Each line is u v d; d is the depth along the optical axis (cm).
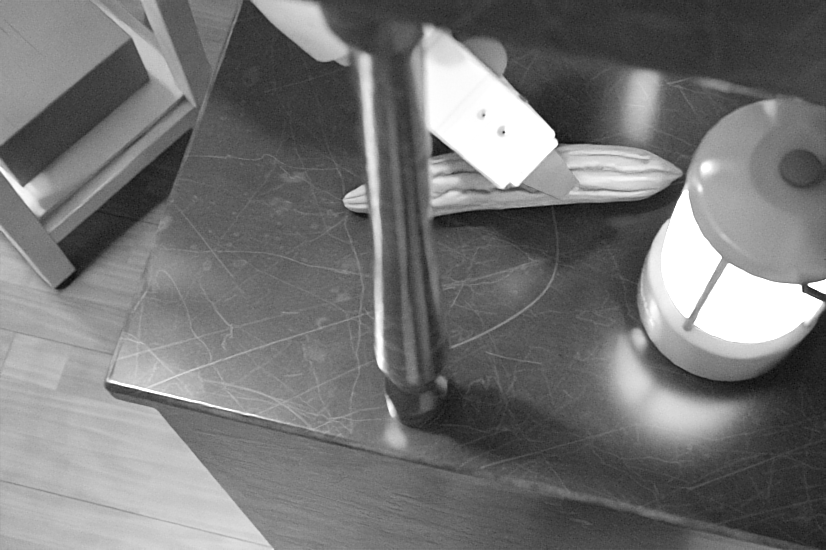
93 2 161.5
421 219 42.9
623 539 76.8
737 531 64.4
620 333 68.5
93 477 153.2
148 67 157.7
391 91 34.1
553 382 67.5
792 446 66.0
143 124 154.6
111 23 148.3
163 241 71.0
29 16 148.9
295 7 57.4
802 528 64.3
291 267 70.2
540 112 73.7
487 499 75.5
